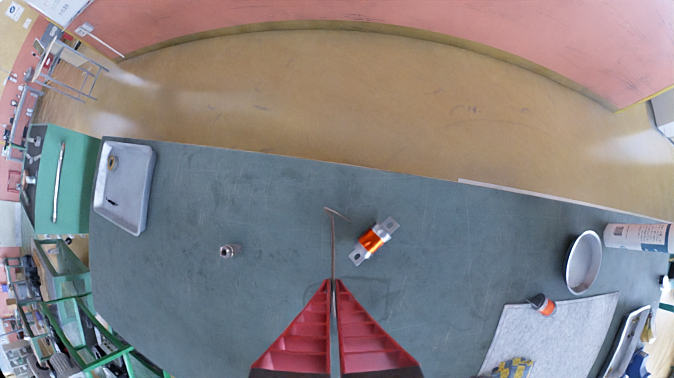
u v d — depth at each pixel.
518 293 0.351
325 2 1.101
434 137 1.208
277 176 0.421
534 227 0.365
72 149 0.494
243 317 0.392
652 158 0.966
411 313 0.369
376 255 0.389
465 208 0.385
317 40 1.351
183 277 0.412
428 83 1.250
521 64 1.188
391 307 0.374
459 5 0.919
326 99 1.287
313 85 1.306
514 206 0.375
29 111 1.916
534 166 1.132
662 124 0.854
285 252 0.402
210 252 0.414
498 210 0.378
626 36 0.449
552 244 0.355
